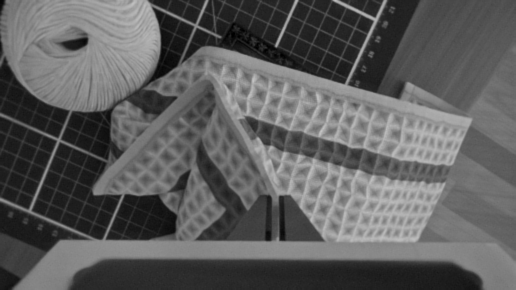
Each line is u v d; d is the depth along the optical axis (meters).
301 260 0.062
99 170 0.292
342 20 0.286
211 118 0.204
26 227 0.295
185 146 0.236
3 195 0.293
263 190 0.192
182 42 0.285
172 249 0.098
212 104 0.229
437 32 0.292
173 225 0.298
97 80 0.226
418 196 0.274
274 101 0.244
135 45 0.230
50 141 0.290
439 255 0.095
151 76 0.261
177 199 0.245
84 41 0.284
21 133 0.289
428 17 0.291
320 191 0.249
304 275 0.056
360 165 0.248
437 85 0.296
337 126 0.246
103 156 0.292
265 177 0.180
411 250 0.097
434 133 0.263
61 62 0.220
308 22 0.286
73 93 0.228
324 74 0.290
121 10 0.225
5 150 0.290
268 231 0.153
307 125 0.246
